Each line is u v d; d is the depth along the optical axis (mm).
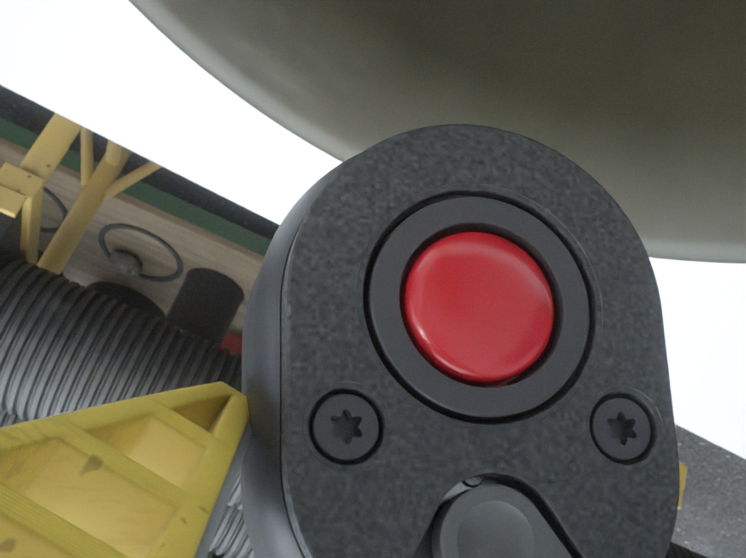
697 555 1312
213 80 639
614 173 288
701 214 280
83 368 1143
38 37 654
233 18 274
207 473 87
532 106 295
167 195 1886
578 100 296
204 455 90
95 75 669
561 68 302
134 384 1145
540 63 302
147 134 704
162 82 655
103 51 647
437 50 297
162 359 1164
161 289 2073
